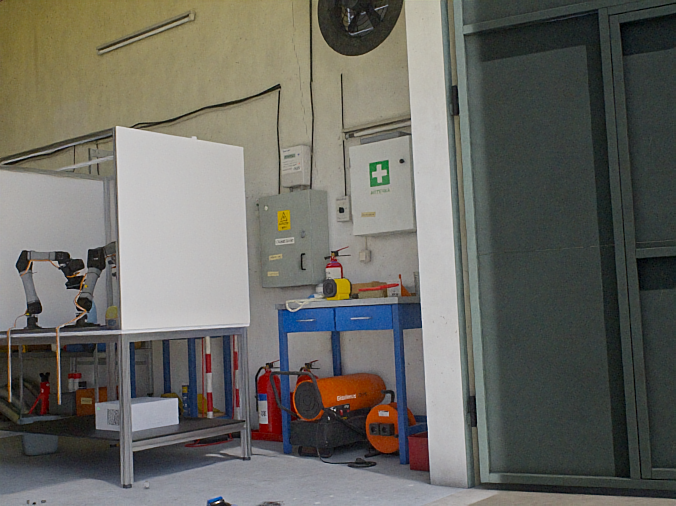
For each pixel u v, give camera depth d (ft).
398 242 17.710
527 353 12.747
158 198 15.158
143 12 23.256
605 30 12.334
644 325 12.058
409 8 13.864
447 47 13.521
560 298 12.574
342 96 18.709
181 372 21.908
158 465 16.345
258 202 20.142
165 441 14.954
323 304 16.457
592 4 12.428
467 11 13.378
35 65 26.601
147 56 23.100
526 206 12.848
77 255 18.854
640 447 11.887
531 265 12.778
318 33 19.241
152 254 14.954
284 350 17.142
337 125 18.825
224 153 16.512
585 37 12.581
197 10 21.857
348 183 18.588
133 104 23.436
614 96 12.331
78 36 25.170
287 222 18.867
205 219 15.990
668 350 11.909
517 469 12.737
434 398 13.381
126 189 14.630
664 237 11.995
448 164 13.323
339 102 18.805
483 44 13.243
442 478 13.253
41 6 26.467
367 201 17.414
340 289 16.575
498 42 13.142
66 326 15.466
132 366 20.993
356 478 14.171
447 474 13.197
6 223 17.598
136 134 14.892
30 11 26.860
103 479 15.154
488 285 13.046
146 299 14.773
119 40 23.618
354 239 18.446
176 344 22.058
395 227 16.956
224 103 21.043
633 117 12.243
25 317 17.760
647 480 11.831
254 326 20.292
